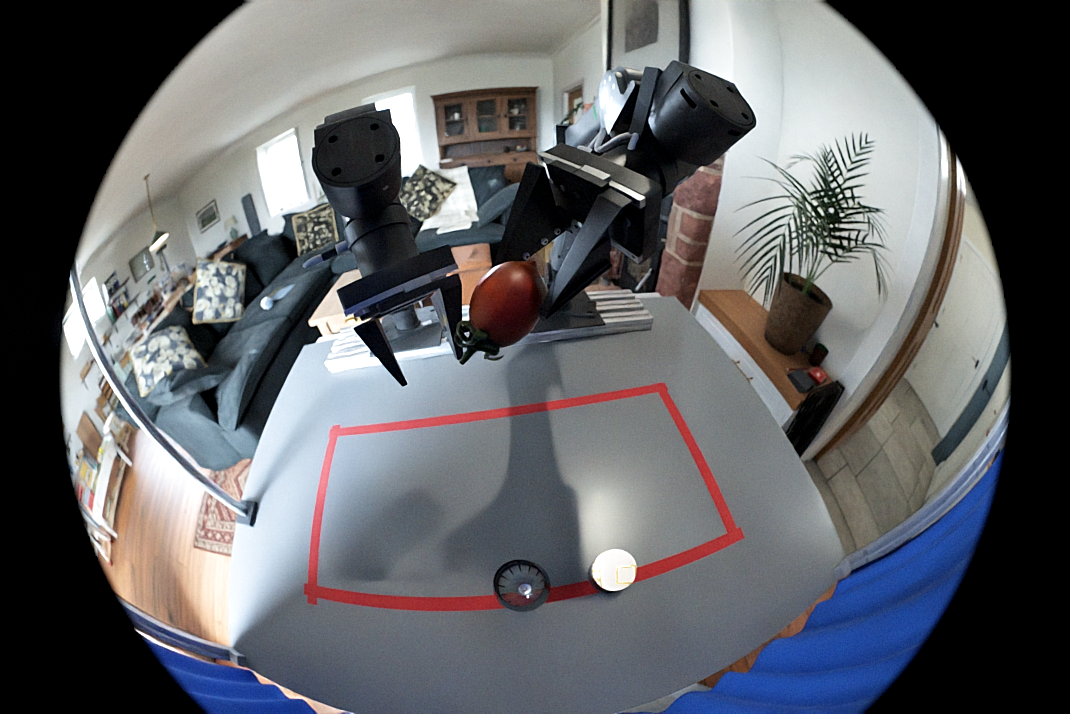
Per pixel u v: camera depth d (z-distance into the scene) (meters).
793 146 0.637
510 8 1.193
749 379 1.012
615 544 0.395
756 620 0.258
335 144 0.117
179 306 1.046
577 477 0.483
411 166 3.902
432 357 0.711
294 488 0.441
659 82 0.127
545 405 0.597
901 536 0.140
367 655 0.247
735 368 0.659
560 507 0.445
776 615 0.251
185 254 2.720
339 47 1.119
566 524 0.424
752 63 0.436
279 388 1.442
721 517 0.403
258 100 1.247
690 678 0.217
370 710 0.170
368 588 0.331
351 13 0.602
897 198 0.269
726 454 0.491
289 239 2.560
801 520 0.361
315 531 0.386
